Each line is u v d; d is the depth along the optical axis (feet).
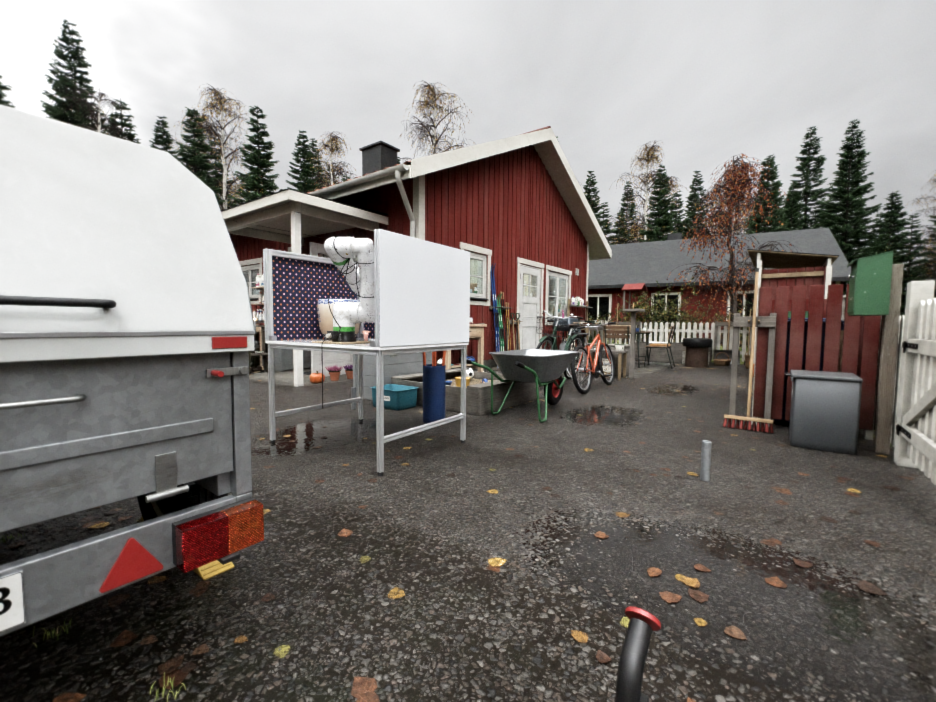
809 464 8.625
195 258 3.191
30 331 2.413
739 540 5.566
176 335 2.990
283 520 6.012
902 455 8.569
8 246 2.408
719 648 3.701
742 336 33.375
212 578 4.642
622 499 6.839
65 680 3.313
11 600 2.482
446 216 21.752
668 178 97.509
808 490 7.284
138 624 3.930
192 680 3.323
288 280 10.103
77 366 2.690
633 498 6.882
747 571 4.865
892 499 6.935
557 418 12.672
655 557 5.141
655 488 7.312
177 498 4.721
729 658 3.591
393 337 7.802
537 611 4.156
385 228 21.471
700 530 5.828
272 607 4.165
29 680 3.310
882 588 4.571
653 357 32.459
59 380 2.625
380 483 7.427
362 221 20.845
